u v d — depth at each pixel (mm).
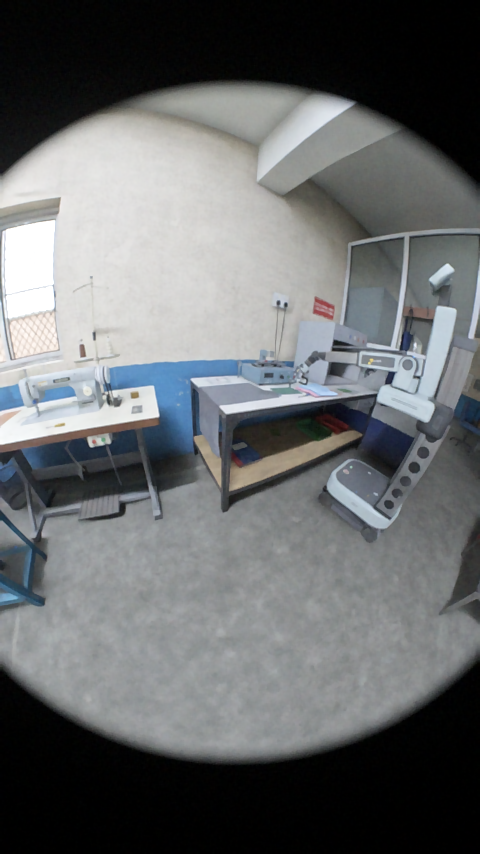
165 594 642
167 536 947
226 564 831
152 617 529
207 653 424
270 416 2028
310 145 373
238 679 331
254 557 876
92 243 647
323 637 465
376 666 279
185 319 1185
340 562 812
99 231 626
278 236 1129
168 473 1454
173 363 1294
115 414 727
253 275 1233
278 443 1601
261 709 217
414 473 665
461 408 3851
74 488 1118
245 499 1275
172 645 434
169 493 1261
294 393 1176
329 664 349
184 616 562
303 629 514
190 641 463
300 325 1569
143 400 898
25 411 682
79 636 343
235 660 404
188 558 841
